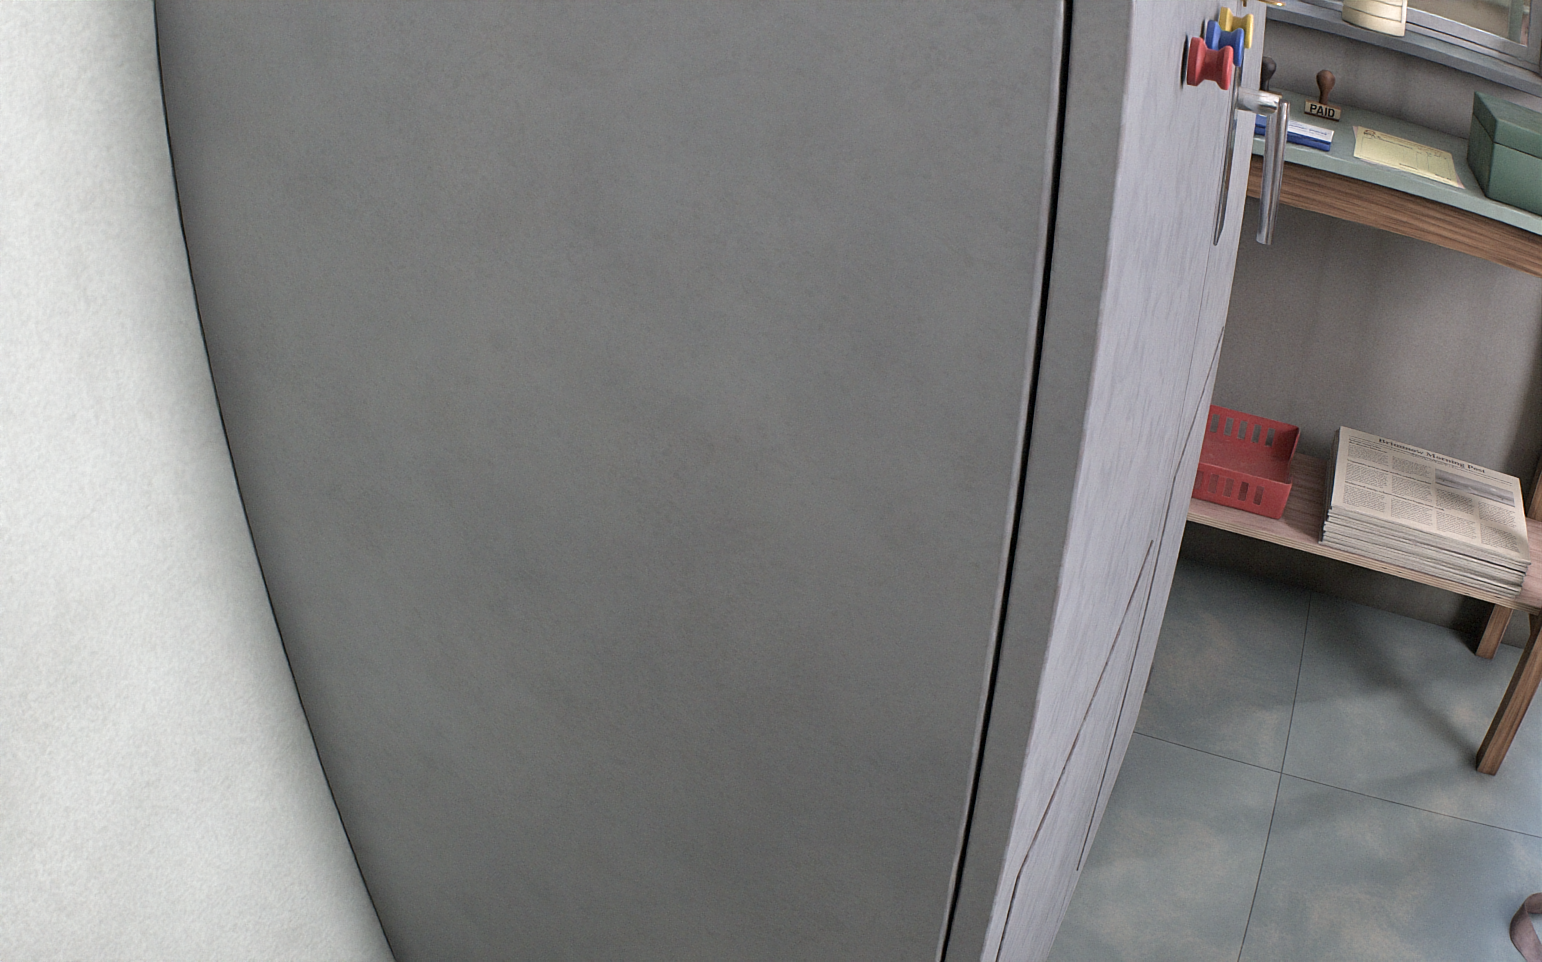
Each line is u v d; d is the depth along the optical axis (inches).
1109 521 21.01
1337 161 49.25
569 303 18.55
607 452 19.74
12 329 19.07
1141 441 23.23
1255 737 65.26
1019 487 16.61
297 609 27.25
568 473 20.42
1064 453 15.88
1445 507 60.10
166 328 22.92
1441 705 66.38
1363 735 64.70
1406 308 64.99
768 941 24.79
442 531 22.91
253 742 28.26
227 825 27.78
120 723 23.82
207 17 19.25
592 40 15.98
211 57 19.70
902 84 14.28
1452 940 50.22
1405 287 64.40
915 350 16.11
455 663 24.97
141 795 24.74
